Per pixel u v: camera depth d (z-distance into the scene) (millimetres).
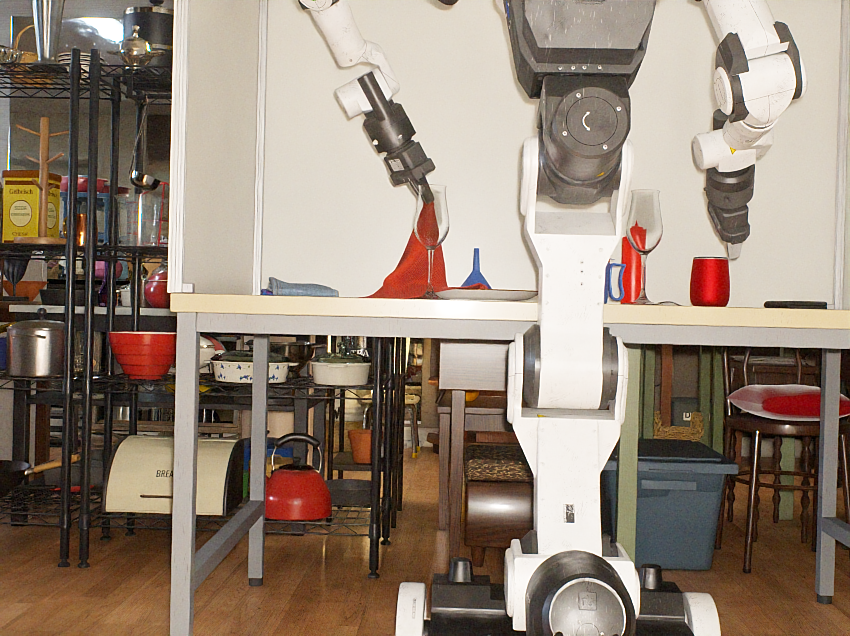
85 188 5436
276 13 2838
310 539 3375
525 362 1858
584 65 1777
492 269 2832
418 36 2831
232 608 2598
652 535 3089
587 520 1811
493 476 3044
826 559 2775
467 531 3050
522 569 1695
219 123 2376
